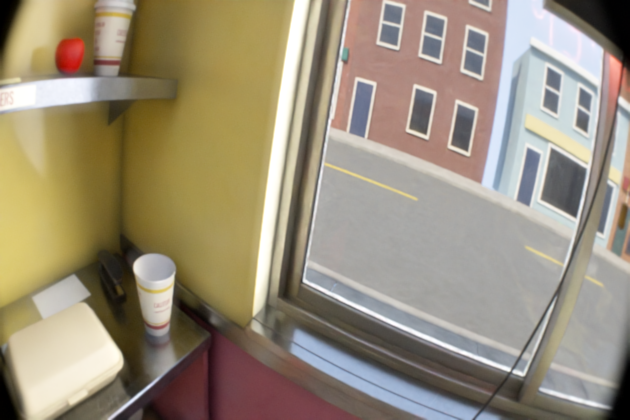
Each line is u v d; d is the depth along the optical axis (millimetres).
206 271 624
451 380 504
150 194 670
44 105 292
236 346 625
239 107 527
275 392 603
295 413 592
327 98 555
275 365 579
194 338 594
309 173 594
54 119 478
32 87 263
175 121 599
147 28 604
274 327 582
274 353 546
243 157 539
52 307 476
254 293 578
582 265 372
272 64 488
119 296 599
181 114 588
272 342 545
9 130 362
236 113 532
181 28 558
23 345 298
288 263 645
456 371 528
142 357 498
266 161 521
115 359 413
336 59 539
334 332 588
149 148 648
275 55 484
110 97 412
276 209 584
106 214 694
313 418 575
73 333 385
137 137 665
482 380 509
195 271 639
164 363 509
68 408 319
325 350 559
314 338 582
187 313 678
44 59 409
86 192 616
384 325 580
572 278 384
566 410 402
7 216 389
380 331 585
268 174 524
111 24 434
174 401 728
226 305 616
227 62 523
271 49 485
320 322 597
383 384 507
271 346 545
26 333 320
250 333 561
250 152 532
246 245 567
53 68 440
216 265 608
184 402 704
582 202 388
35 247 479
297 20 478
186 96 576
